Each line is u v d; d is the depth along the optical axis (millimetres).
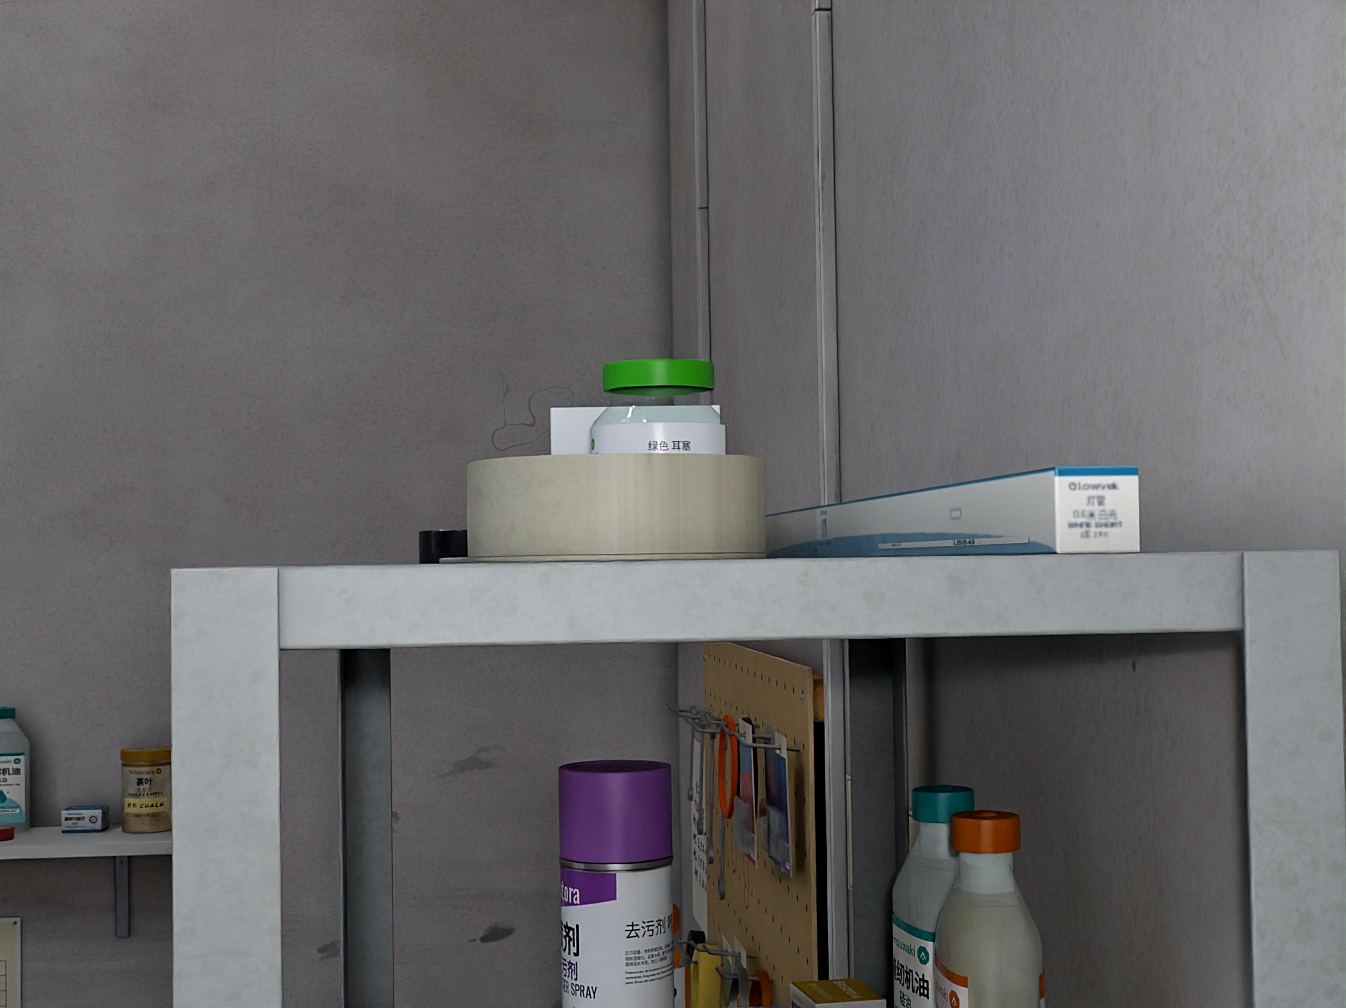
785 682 1778
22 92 2921
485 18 3001
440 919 2948
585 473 714
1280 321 716
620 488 712
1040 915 1037
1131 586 622
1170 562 624
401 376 2969
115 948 2895
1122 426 894
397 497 2962
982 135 1137
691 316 2728
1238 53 752
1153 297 851
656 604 605
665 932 994
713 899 2370
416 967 2942
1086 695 953
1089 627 620
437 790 2954
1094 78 929
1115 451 905
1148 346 858
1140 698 874
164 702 2914
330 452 2953
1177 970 832
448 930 2949
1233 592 626
